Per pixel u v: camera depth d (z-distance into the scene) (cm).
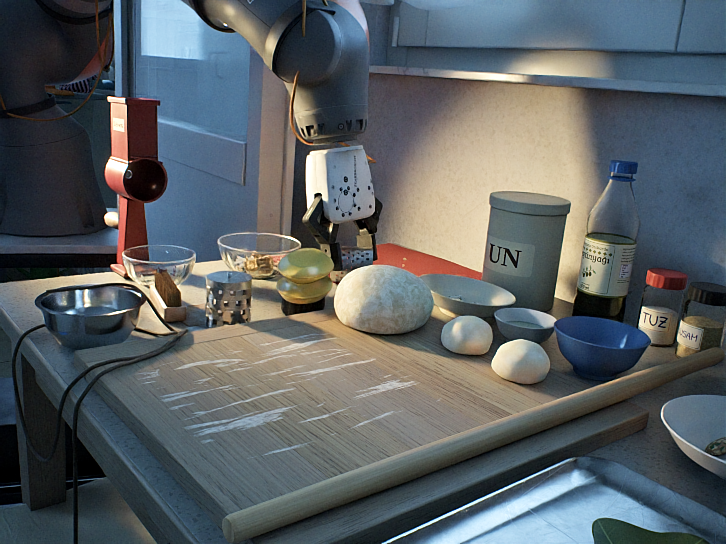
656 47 93.4
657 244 95.2
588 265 91.0
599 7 99.2
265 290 98.4
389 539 44.2
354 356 72.8
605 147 99.7
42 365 70.6
